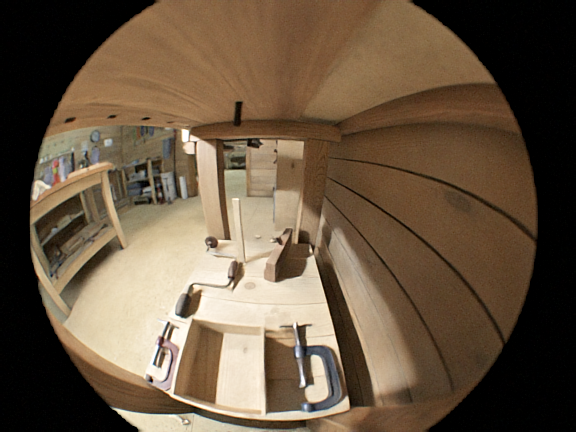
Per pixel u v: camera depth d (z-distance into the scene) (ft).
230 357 0.693
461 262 0.315
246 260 1.749
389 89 0.434
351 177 1.635
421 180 0.620
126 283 1.737
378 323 0.872
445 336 0.246
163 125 0.950
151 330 1.193
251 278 1.487
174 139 5.640
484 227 0.194
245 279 1.465
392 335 0.662
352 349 1.106
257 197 7.462
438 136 0.405
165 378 0.338
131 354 0.632
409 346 0.461
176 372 0.363
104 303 1.019
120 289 1.532
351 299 1.433
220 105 0.828
